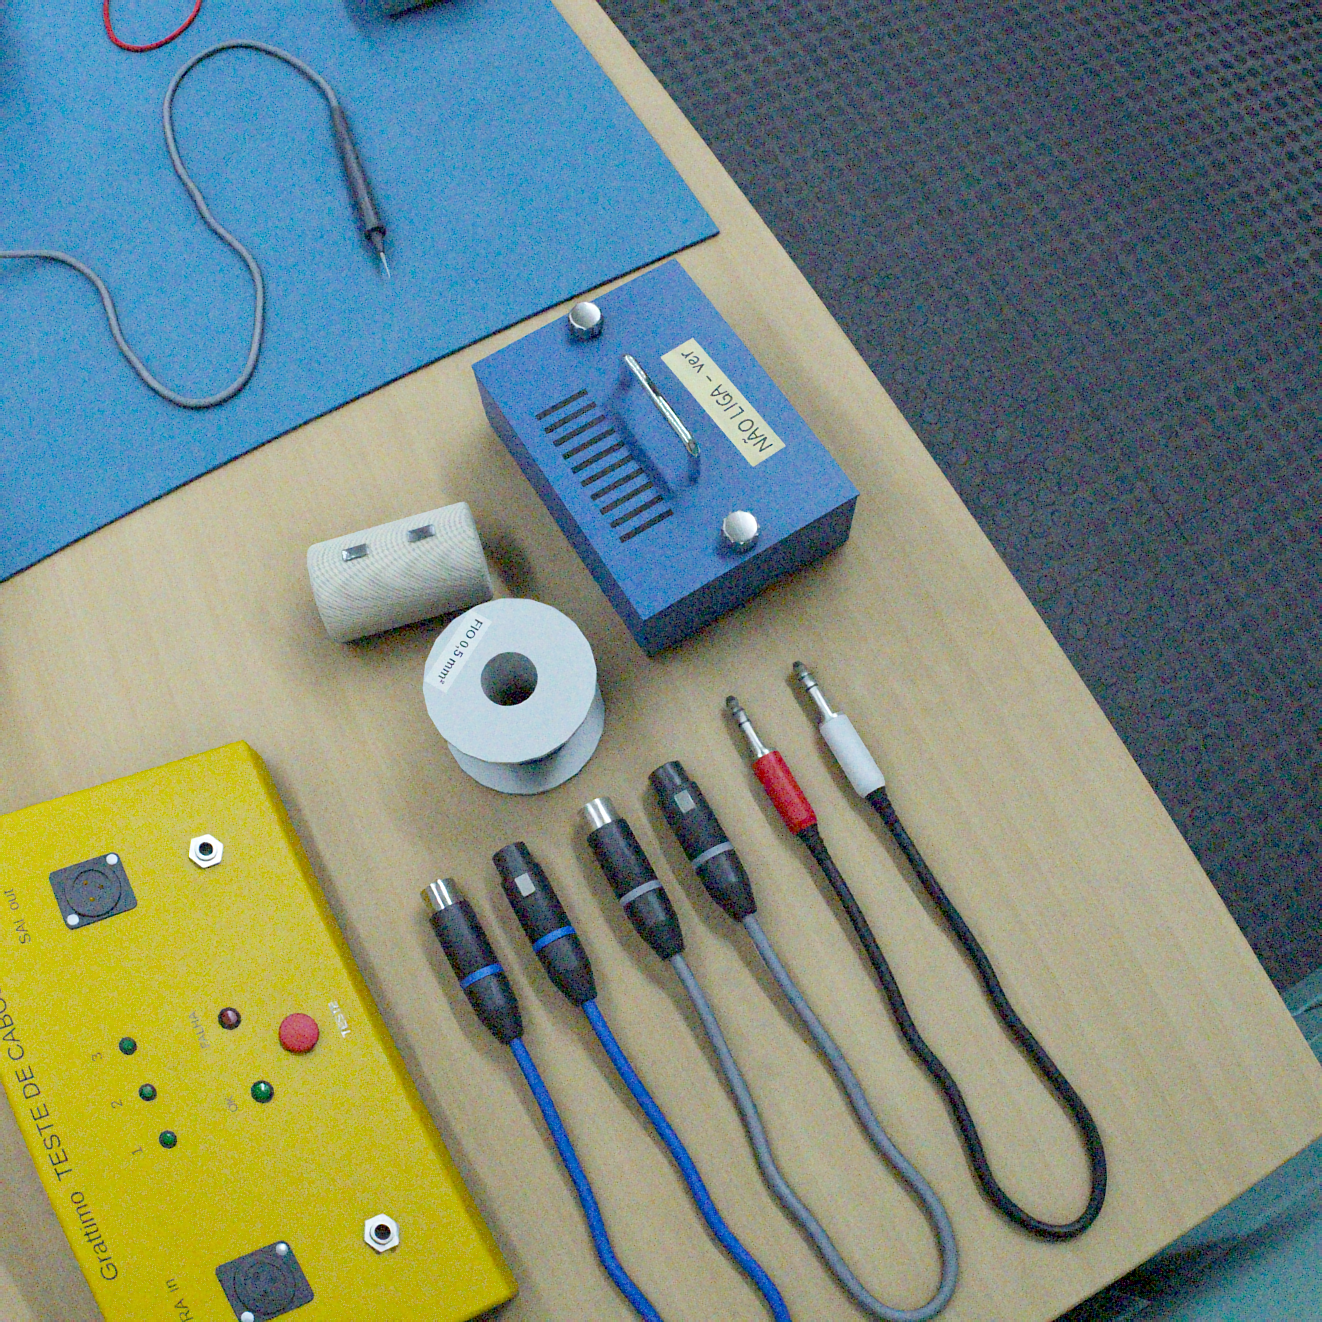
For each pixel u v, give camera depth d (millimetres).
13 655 620
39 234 707
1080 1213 528
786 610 624
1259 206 1817
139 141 729
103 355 676
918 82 1892
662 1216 531
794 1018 560
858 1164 538
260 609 626
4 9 783
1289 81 1912
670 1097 548
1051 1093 547
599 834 570
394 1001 563
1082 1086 547
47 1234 524
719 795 594
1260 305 1754
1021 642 618
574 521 589
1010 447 1674
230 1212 471
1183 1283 593
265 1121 494
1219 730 1542
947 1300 512
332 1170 494
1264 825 1501
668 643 609
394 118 728
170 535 641
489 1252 500
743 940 571
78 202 714
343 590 582
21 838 513
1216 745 1535
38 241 705
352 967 550
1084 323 1740
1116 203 1813
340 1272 474
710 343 616
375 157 718
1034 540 1629
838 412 660
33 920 499
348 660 617
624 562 578
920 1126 543
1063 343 1729
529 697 557
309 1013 523
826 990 564
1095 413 1691
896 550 634
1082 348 1726
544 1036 558
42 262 700
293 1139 494
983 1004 560
